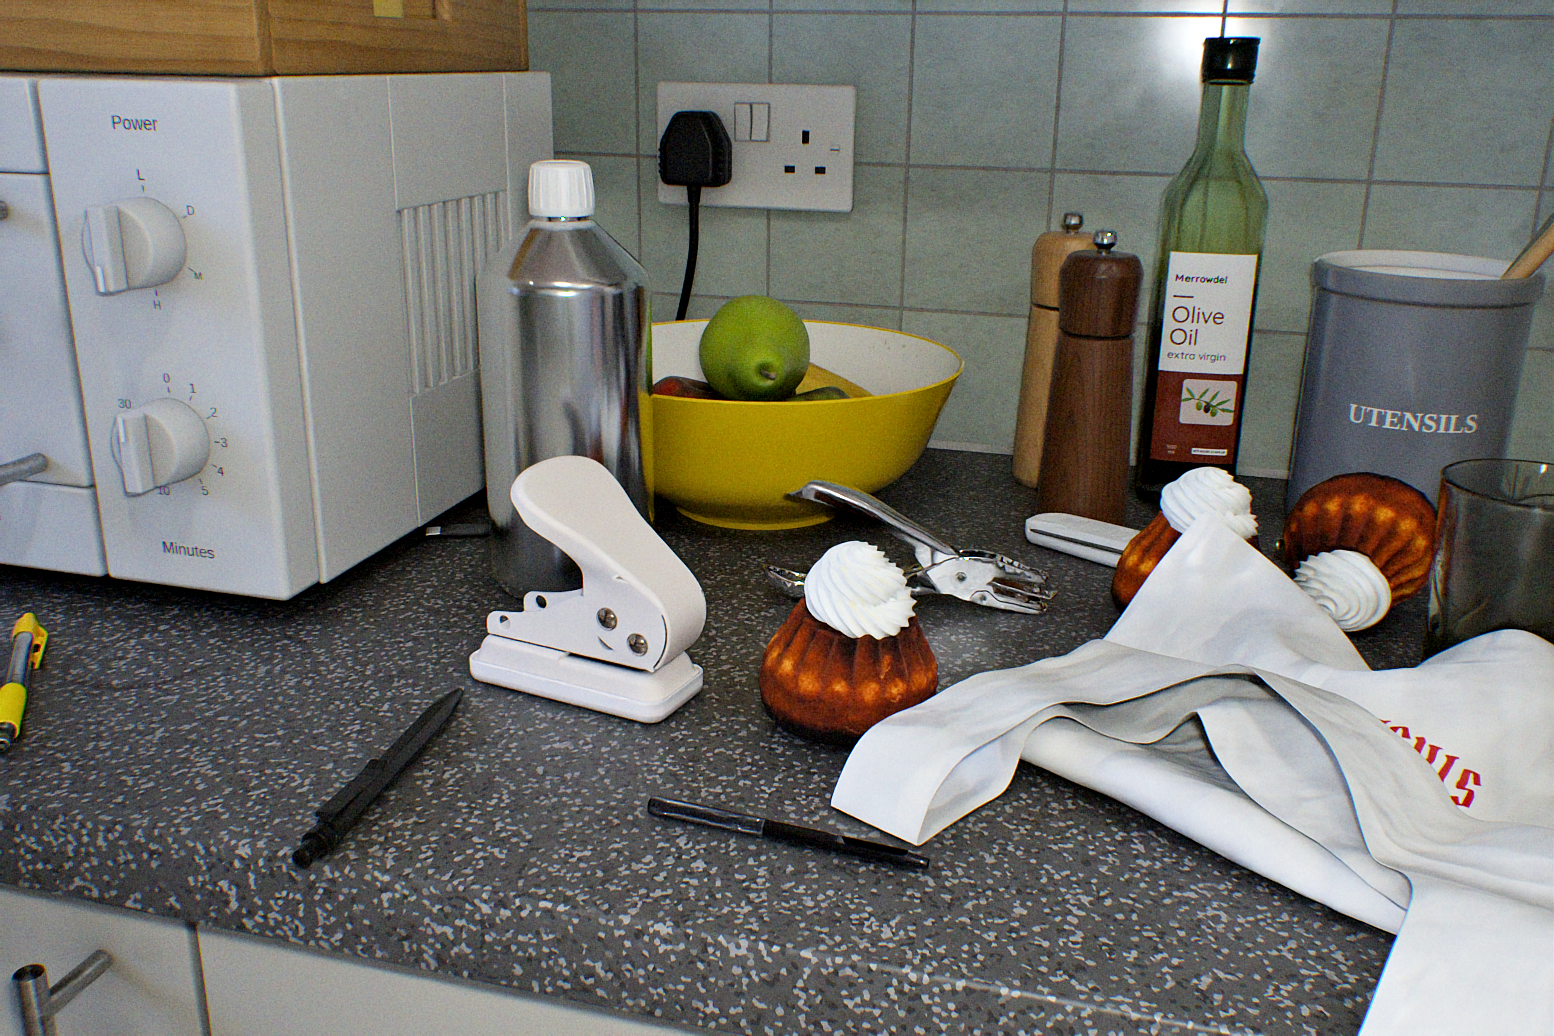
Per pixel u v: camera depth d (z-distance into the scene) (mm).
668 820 519
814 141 966
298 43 653
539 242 674
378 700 610
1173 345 859
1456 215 878
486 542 808
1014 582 721
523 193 875
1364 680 562
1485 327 765
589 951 468
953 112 943
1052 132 929
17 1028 623
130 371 661
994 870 490
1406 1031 397
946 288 981
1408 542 683
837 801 524
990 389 994
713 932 453
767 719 599
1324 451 823
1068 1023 425
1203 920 463
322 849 487
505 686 621
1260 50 880
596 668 600
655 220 1025
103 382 668
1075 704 583
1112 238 794
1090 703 587
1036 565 785
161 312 646
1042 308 897
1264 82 885
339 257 689
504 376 682
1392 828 479
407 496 775
